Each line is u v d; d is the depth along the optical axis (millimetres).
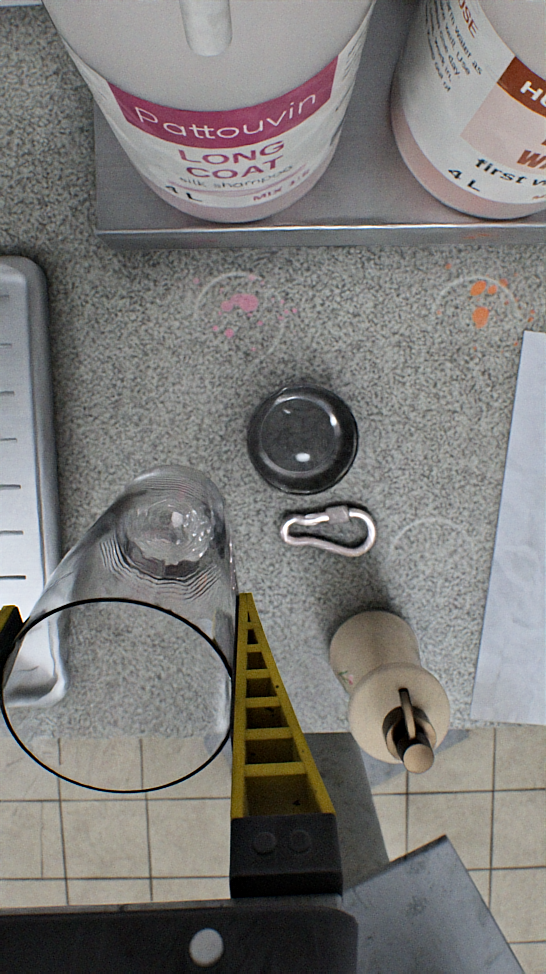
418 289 516
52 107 499
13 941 111
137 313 517
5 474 522
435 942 645
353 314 518
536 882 1547
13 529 527
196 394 524
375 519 536
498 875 1544
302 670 549
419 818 1526
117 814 1521
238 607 200
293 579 541
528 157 356
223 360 521
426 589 542
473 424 528
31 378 513
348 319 518
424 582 542
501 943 645
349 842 883
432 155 416
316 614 544
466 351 521
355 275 514
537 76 287
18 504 525
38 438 507
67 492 532
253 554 538
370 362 522
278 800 146
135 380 522
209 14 139
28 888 1541
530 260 514
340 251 512
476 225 461
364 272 514
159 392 523
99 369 521
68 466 529
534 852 1538
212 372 522
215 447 528
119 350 520
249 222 471
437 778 1515
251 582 541
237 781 140
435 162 419
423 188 469
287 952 108
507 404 526
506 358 522
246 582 541
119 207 469
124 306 516
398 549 538
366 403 525
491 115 335
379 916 641
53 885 1540
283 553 538
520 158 359
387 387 524
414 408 526
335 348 520
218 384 523
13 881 1539
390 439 529
